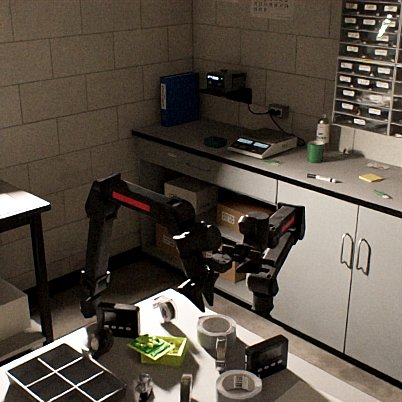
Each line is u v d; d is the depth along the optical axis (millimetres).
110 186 1643
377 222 2670
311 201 2899
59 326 3374
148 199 1587
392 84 2847
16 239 3407
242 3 3541
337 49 3178
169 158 3562
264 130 3429
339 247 2852
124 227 3930
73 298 3645
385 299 2745
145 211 1601
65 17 3251
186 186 3758
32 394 1488
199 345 1732
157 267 4000
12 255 3416
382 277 2726
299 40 3330
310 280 3032
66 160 3494
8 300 2926
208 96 3932
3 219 2587
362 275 2800
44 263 2839
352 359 3065
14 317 2954
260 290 1825
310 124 3422
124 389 1520
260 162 3157
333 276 2922
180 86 3762
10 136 3216
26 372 1612
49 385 1567
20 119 3229
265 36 3486
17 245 3421
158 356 1623
